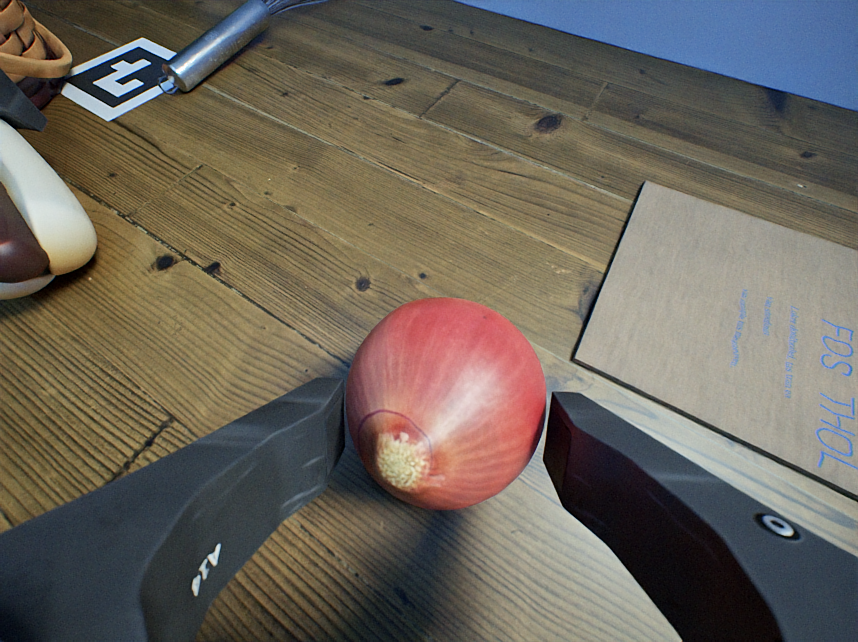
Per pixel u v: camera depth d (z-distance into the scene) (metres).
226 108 0.271
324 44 0.320
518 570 0.129
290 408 0.089
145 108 0.270
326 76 0.294
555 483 0.099
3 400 0.159
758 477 0.145
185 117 0.265
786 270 0.192
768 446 0.147
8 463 0.146
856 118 0.266
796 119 0.266
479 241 0.206
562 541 0.133
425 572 0.129
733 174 0.235
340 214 0.216
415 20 0.344
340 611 0.123
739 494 0.065
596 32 0.320
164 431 0.153
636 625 0.122
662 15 0.288
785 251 0.199
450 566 0.129
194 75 0.273
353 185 0.229
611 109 0.272
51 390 0.162
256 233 0.209
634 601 0.125
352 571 0.129
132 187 0.227
